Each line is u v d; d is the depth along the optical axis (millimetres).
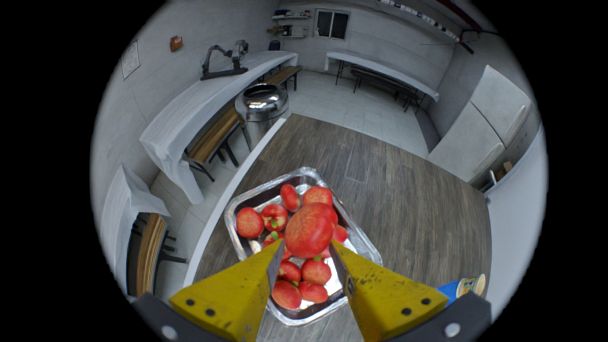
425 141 2049
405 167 486
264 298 59
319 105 2145
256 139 861
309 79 2799
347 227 311
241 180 385
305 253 122
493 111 463
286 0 1539
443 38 1242
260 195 327
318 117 1949
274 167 422
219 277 51
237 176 393
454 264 275
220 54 1419
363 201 392
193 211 1018
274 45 2140
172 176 665
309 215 141
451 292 211
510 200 233
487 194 439
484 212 403
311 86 2566
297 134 512
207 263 240
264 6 1370
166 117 683
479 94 610
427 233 346
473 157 784
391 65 2388
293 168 428
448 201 421
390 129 2035
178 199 1037
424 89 2007
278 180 342
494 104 428
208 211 1055
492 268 193
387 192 417
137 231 559
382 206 388
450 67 1659
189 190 847
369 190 414
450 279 245
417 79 2164
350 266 82
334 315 217
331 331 189
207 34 911
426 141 2056
